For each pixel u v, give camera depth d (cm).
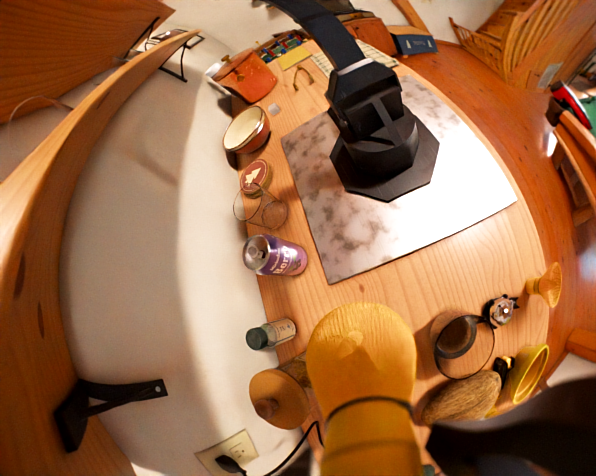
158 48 7.0
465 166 24.7
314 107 43.1
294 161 41.8
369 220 32.3
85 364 7.3
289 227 41.2
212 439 17.9
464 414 13.3
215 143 48.3
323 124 39.5
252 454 20.5
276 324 33.2
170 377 18.9
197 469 11.1
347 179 34.1
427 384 24.4
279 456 24.6
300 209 40.5
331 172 36.9
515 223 20.2
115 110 14.7
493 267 22.2
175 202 31.0
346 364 6.2
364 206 33.0
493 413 11.8
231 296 35.6
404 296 29.0
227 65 39.7
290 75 50.9
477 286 23.3
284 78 52.0
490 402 11.5
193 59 47.9
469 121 24.5
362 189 32.6
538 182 57.8
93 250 14.9
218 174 45.3
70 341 6.0
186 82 41.1
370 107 20.6
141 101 24.2
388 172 29.1
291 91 48.6
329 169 37.2
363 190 32.4
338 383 5.7
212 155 45.4
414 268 28.8
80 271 12.1
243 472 13.2
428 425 17.7
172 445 11.9
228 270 37.6
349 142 26.8
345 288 33.9
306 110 44.2
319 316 35.5
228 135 48.5
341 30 11.0
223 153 50.4
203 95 49.5
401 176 29.4
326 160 37.8
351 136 26.7
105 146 16.8
